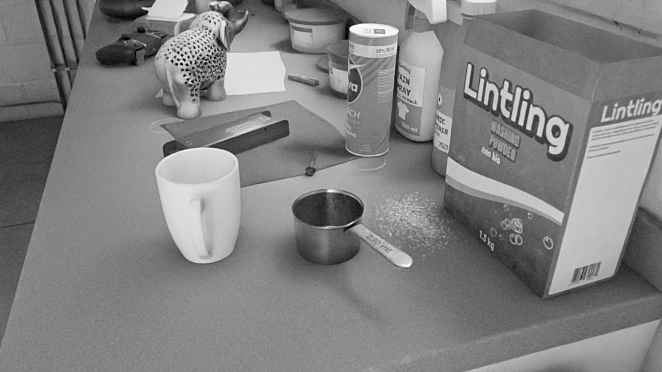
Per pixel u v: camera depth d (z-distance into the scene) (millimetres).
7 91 3140
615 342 568
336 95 1024
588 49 547
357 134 797
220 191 546
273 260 598
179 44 924
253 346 491
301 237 585
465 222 645
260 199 708
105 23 1516
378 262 595
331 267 587
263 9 1660
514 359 528
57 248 618
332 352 484
